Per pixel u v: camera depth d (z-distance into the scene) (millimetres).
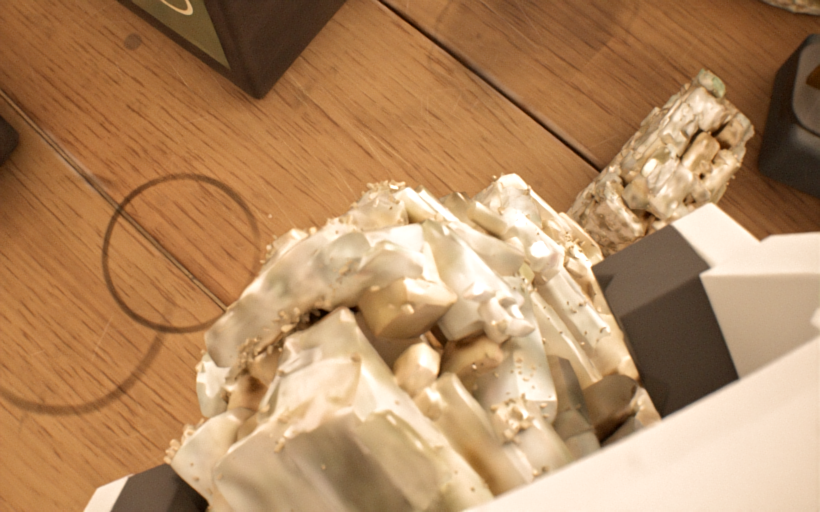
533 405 74
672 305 74
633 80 399
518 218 103
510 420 72
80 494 361
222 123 406
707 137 325
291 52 398
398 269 77
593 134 393
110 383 374
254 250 388
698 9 408
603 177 365
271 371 89
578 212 366
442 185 391
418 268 78
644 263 82
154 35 422
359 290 78
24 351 381
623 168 335
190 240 391
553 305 108
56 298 387
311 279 78
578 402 85
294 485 74
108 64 419
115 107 412
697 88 331
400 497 69
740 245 73
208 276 386
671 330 75
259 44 363
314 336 78
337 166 397
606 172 369
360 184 394
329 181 395
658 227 319
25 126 412
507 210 104
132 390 373
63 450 367
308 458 72
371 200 95
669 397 76
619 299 78
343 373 72
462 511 67
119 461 364
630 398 91
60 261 392
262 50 370
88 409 372
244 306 82
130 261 390
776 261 66
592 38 407
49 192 401
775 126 366
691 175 318
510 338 83
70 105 414
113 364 377
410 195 95
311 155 399
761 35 402
